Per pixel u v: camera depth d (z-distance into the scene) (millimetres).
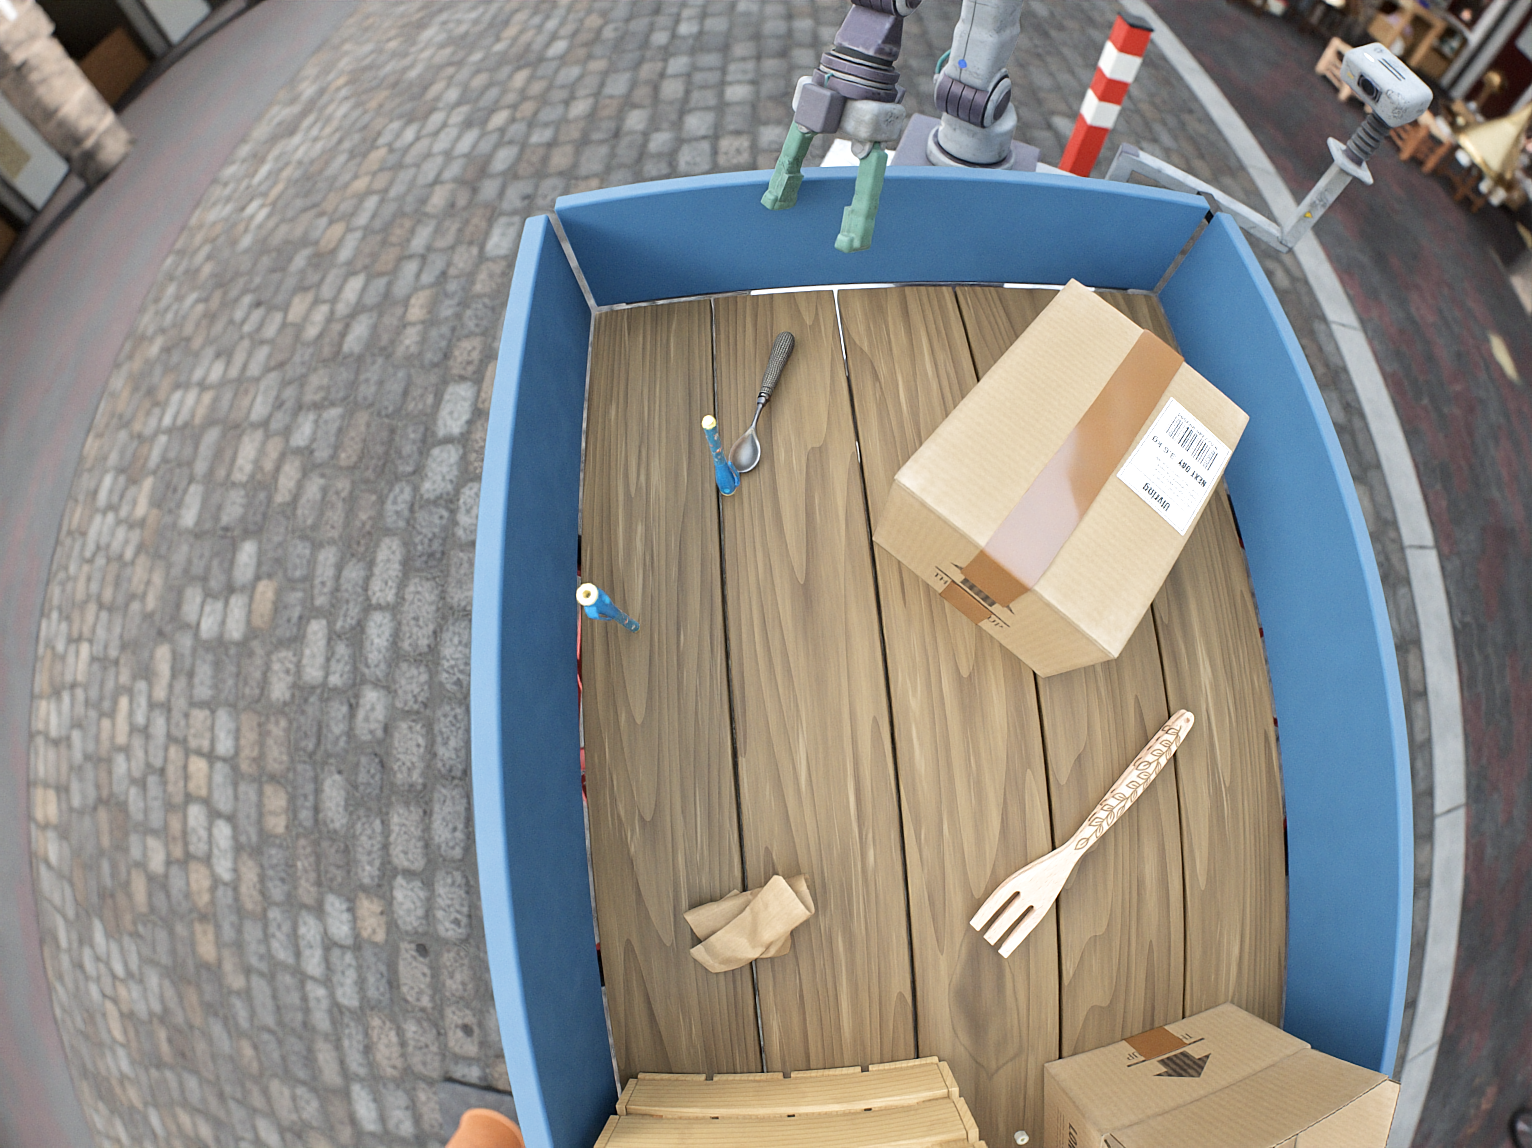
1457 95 2438
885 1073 445
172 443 1386
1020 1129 440
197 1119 804
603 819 536
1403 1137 732
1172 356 492
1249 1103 286
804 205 561
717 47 1789
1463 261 1627
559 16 1952
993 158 673
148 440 1404
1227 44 1997
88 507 1343
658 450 634
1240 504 596
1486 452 1332
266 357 1455
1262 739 541
